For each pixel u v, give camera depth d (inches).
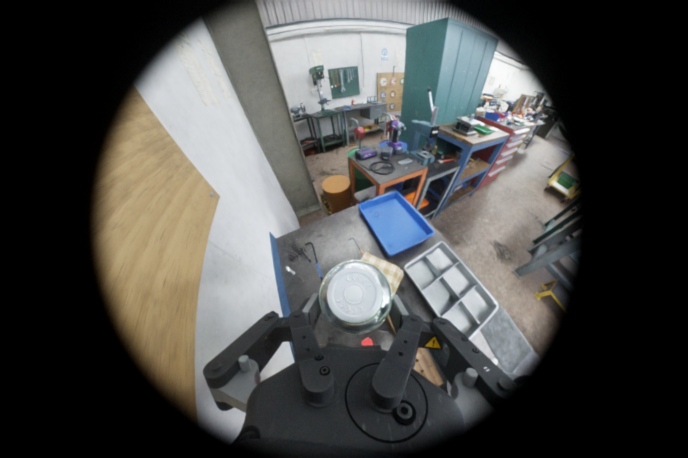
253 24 20.61
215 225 10.81
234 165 18.85
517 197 60.09
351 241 23.61
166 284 3.98
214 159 13.54
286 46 65.67
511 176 71.86
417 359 11.46
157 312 3.17
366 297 4.30
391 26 69.37
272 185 42.60
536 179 66.33
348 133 125.86
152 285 3.40
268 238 23.00
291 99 94.17
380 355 2.23
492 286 38.60
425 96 39.64
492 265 43.02
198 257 6.31
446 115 43.47
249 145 30.49
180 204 6.09
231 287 9.80
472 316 12.67
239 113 28.93
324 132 125.24
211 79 16.11
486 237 50.61
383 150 36.60
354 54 81.78
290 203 67.05
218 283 8.62
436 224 59.74
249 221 18.21
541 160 80.13
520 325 28.04
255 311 11.26
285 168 57.17
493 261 43.80
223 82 21.61
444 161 40.52
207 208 8.45
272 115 40.77
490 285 39.03
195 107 11.12
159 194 4.83
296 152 54.09
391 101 119.34
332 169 99.51
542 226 45.74
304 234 25.91
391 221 24.70
